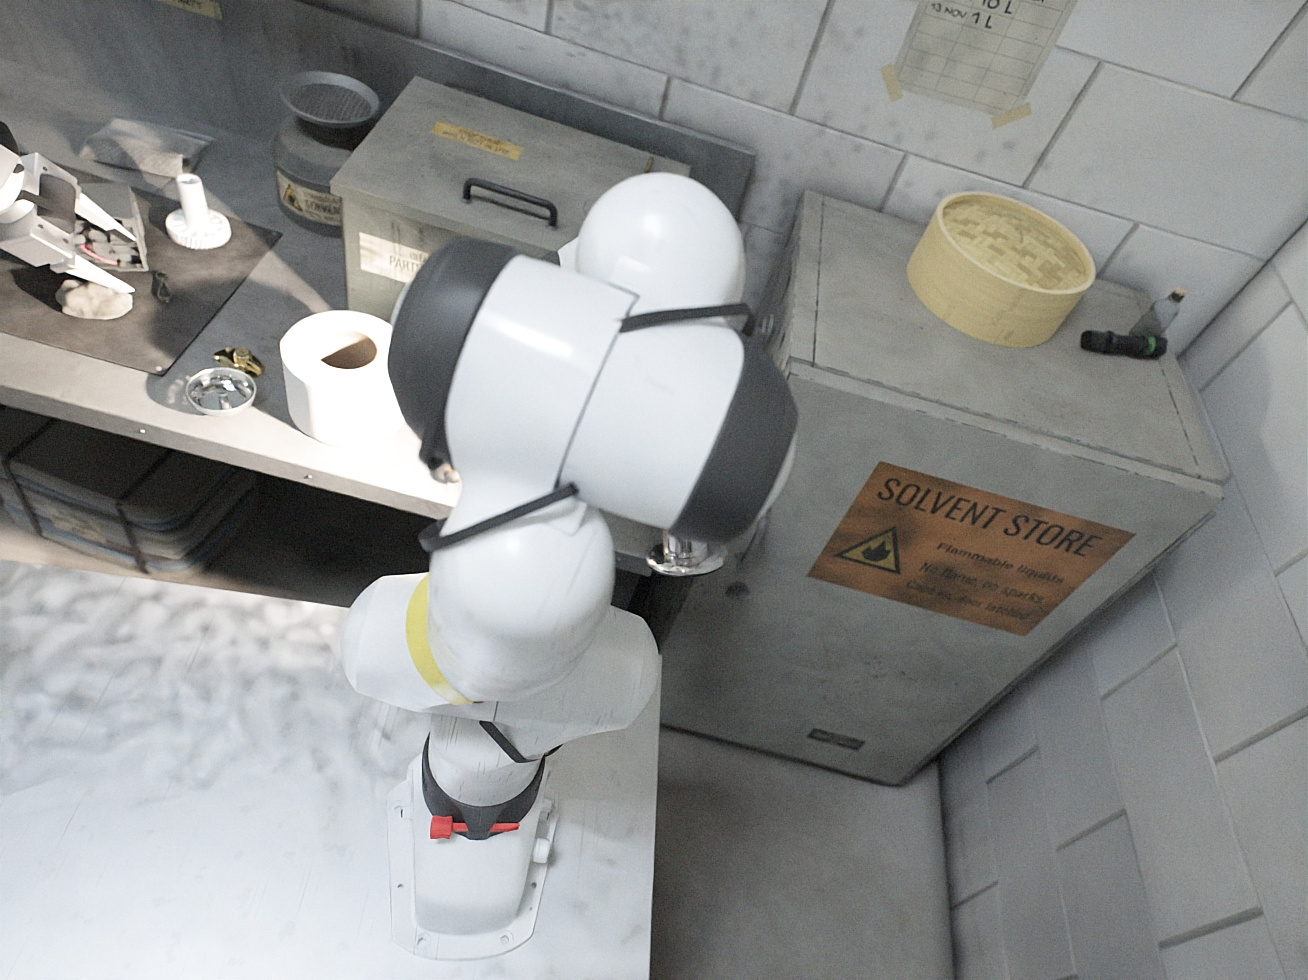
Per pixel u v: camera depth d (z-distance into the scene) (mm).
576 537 445
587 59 1391
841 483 1295
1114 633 1597
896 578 1440
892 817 2007
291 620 1040
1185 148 1366
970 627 1509
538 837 900
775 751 1952
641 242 461
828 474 1285
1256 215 1427
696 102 1414
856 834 1959
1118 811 1467
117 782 889
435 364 406
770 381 434
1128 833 1431
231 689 973
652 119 1414
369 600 661
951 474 1249
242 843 880
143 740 919
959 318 1301
